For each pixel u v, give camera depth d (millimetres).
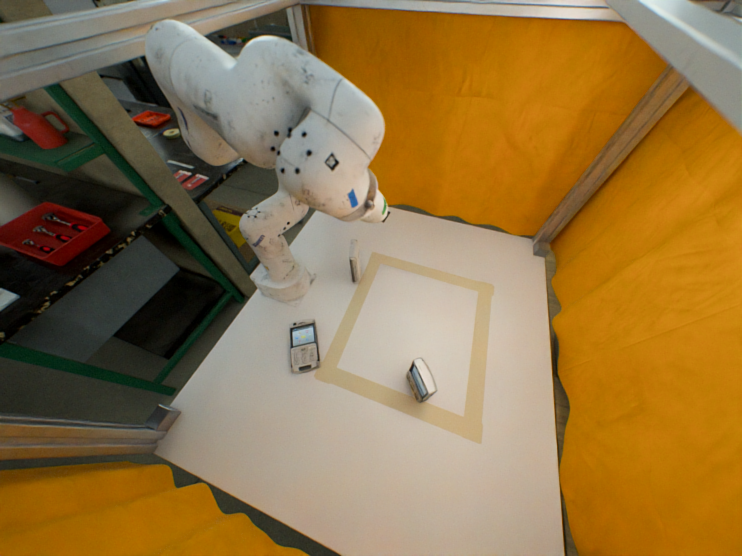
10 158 1269
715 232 348
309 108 263
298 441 517
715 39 144
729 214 339
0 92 235
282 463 496
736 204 336
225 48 2682
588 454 445
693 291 366
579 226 713
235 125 248
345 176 242
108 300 1058
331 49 634
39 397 1411
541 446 511
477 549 427
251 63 230
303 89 225
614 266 543
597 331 522
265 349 632
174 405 558
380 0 498
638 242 494
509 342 639
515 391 571
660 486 321
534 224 824
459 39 540
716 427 297
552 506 458
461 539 434
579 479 438
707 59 139
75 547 252
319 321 676
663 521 309
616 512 366
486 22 512
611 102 546
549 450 507
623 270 495
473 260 799
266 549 403
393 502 462
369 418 541
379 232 876
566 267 694
